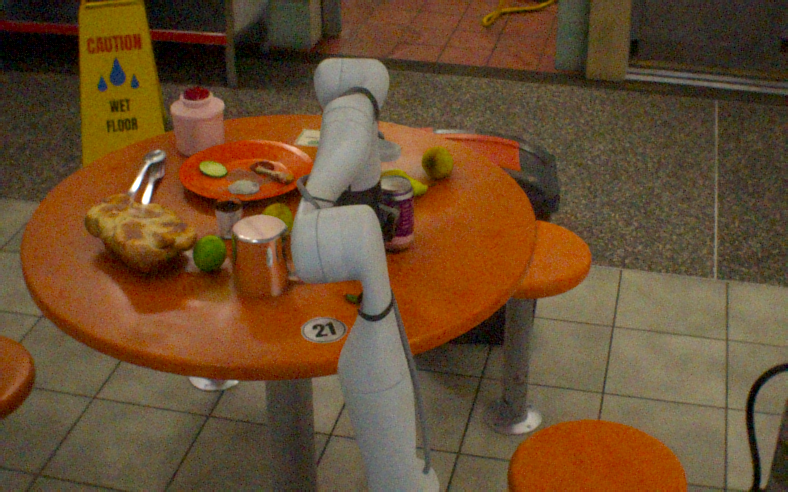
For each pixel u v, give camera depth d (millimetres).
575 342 3133
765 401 2905
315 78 1720
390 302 1550
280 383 2254
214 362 1749
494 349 3107
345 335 1810
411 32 5157
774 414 2859
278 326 1831
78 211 2151
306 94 4565
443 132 3029
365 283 1501
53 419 2847
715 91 4604
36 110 4458
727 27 4688
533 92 4581
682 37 4771
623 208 3772
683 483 1972
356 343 1558
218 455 2739
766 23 4643
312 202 1539
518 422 2828
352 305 1882
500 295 1914
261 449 2759
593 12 4559
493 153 2951
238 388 2962
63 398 2920
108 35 3897
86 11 3868
